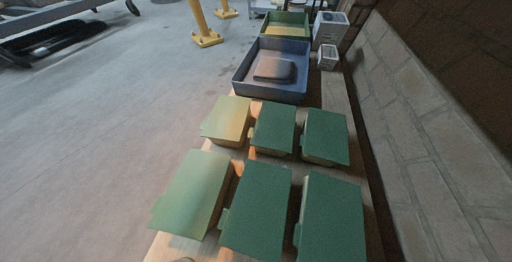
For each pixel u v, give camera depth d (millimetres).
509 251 167
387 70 426
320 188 203
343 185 206
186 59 859
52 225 368
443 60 277
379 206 361
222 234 171
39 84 706
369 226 226
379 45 484
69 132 539
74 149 497
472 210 203
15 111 599
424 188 268
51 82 717
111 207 393
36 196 408
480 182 200
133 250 341
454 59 260
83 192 415
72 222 372
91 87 696
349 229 175
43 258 331
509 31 199
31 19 745
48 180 435
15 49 873
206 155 232
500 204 180
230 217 181
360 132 499
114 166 462
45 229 363
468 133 222
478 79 221
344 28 476
